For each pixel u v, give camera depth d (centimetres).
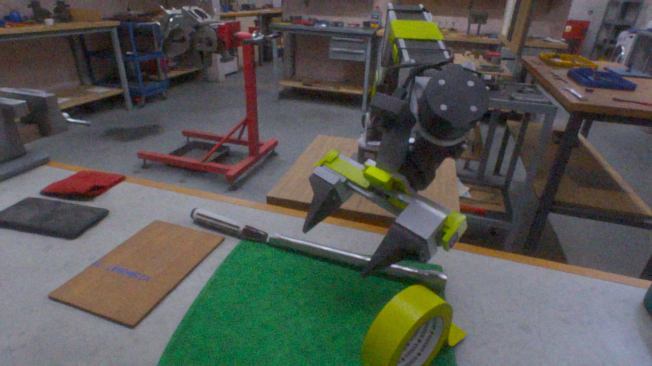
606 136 394.3
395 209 38.9
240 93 493.3
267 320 41.9
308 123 392.4
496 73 191.9
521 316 44.4
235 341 39.2
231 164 293.1
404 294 33.2
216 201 65.4
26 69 354.3
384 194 40.2
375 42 442.9
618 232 228.0
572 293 48.3
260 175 277.9
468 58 236.1
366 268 35.9
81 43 402.8
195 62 256.1
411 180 39.3
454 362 38.0
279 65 689.8
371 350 32.0
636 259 204.3
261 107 438.6
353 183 42.8
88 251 51.9
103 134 339.7
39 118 79.0
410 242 34.7
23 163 72.5
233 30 242.5
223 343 38.9
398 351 30.9
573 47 815.7
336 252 50.6
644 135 402.8
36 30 296.1
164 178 267.2
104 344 38.6
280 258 51.6
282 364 37.0
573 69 196.1
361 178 42.3
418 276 47.2
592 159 212.2
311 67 491.5
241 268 49.5
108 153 302.4
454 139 38.3
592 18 791.6
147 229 56.4
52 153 297.9
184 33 244.6
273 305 43.9
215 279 47.4
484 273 51.1
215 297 44.6
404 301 32.5
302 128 377.3
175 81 539.9
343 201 44.3
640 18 703.3
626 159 337.4
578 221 237.6
